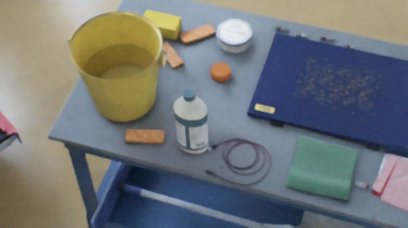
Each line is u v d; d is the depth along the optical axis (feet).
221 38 8.174
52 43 11.835
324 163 7.259
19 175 10.274
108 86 7.094
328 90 7.791
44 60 11.610
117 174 8.867
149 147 7.480
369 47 8.256
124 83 7.067
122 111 7.496
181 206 8.797
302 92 7.779
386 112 7.590
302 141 7.422
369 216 6.922
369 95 7.735
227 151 7.425
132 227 8.837
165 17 8.401
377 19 11.984
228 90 7.920
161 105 7.815
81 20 12.143
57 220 9.813
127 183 9.227
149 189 9.164
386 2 12.224
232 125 7.627
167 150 7.451
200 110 6.946
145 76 7.164
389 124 7.493
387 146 7.328
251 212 8.923
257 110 7.649
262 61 8.167
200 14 8.650
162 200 8.838
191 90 6.883
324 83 7.852
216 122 7.656
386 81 7.848
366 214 6.936
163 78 8.049
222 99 7.845
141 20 7.520
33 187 10.145
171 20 8.369
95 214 8.506
